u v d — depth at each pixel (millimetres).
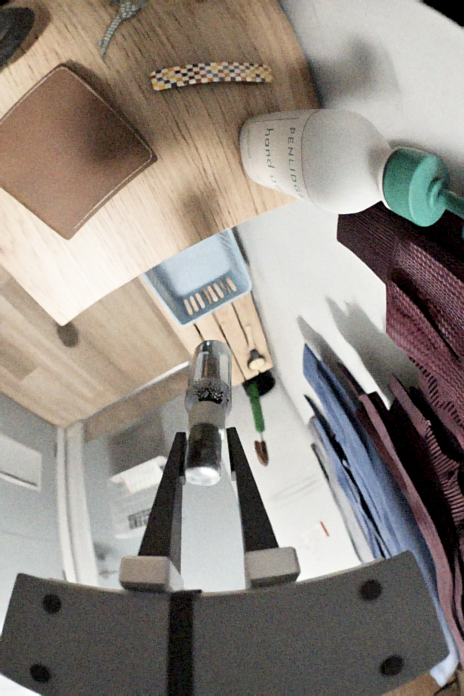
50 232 158
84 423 1704
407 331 146
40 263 173
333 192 102
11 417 1287
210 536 1050
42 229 153
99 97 86
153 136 131
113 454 1474
